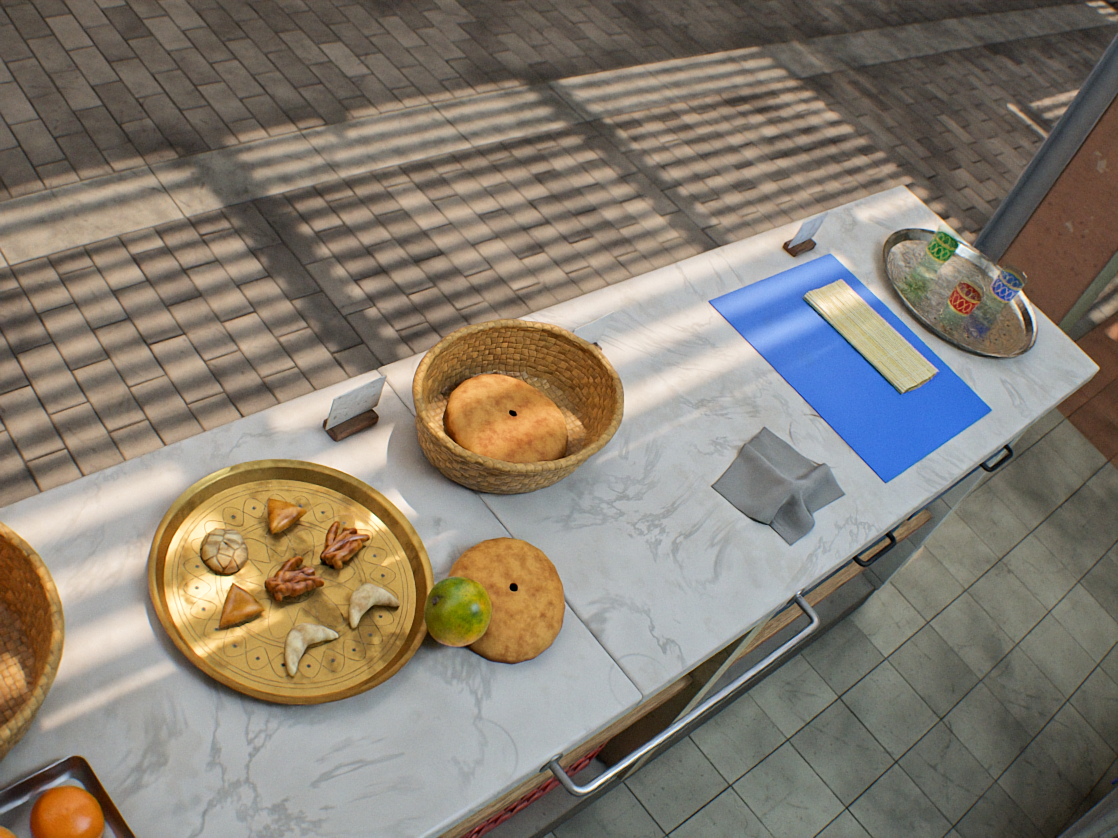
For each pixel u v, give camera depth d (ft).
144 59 11.164
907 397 6.240
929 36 18.017
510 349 5.306
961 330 6.861
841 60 16.165
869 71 16.204
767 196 12.961
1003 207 11.446
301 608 4.250
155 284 9.213
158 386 8.547
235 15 12.158
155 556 4.134
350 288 9.882
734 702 8.277
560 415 5.196
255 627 4.136
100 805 3.513
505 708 4.249
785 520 5.304
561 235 11.302
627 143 12.758
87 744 3.644
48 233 9.230
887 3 18.349
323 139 11.167
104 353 8.588
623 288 6.093
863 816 7.936
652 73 14.061
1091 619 10.039
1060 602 10.057
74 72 10.703
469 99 12.409
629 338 5.843
